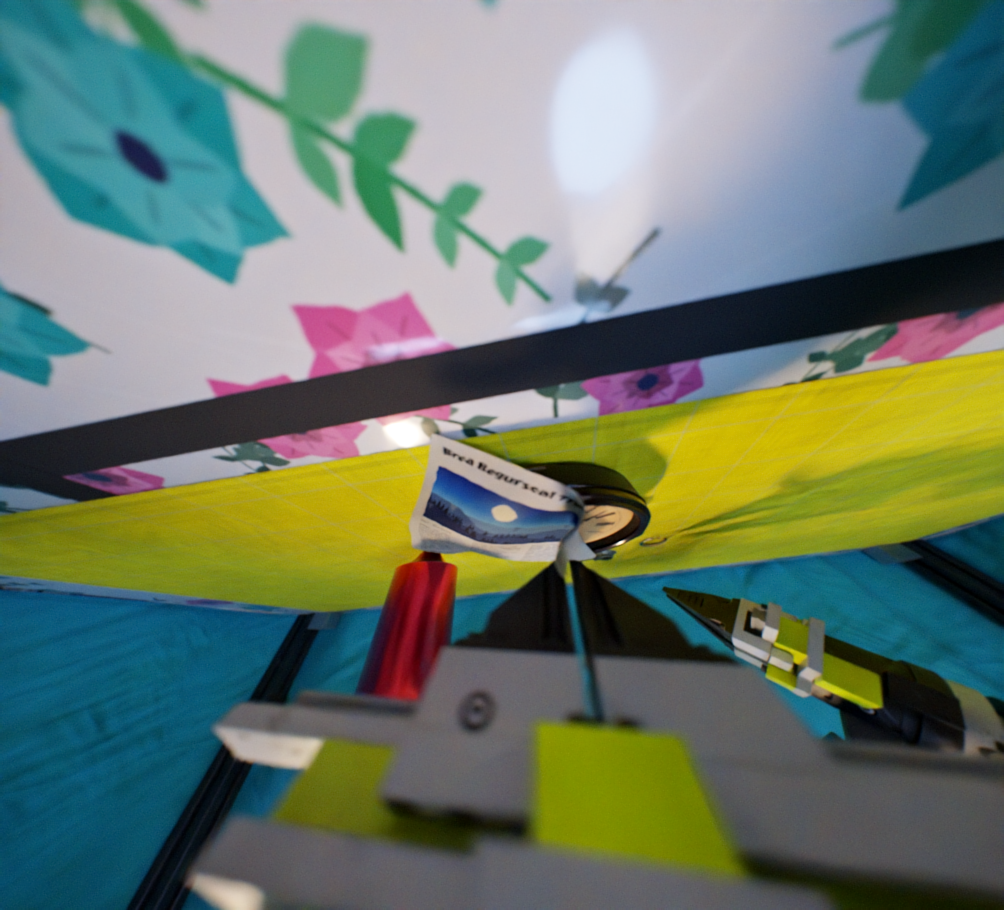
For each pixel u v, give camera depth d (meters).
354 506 0.182
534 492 0.122
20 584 0.254
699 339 0.101
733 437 0.154
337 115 0.053
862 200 0.071
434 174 0.060
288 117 0.053
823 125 0.059
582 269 0.078
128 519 0.171
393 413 0.118
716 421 0.140
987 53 0.053
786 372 0.118
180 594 0.327
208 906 0.286
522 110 0.054
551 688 0.061
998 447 0.192
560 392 0.116
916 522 0.345
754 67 0.052
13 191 0.057
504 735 0.052
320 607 0.476
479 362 0.101
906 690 0.140
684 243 0.075
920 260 0.084
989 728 0.126
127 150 0.054
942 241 0.080
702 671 0.062
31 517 0.159
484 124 0.055
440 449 0.135
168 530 0.188
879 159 0.065
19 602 0.267
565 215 0.068
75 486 0.140
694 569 0.488
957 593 0.393
